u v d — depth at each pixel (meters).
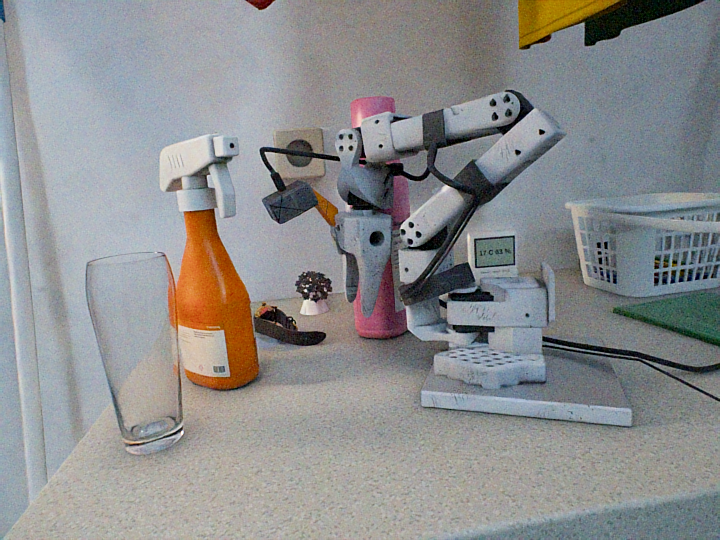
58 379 0.729
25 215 0.687
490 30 0.744
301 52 0.708
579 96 0.782
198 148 0.402
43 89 0.666
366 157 0.457
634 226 0.597
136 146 0.694
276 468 0.312
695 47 0.798
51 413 0.735
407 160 0.756
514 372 0.372
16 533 0.273
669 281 0.621
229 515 0.272
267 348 0.537
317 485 0.292
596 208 0.634
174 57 0.683
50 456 0.745
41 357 0.720
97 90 0.675
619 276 0.632
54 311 0.713
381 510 0.266
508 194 0.790
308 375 0.455
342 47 0.715
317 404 0.395
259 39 0.696
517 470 0.292
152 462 0.331
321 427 0.358
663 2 0.510
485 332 0.451
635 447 0.307
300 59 0.709
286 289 0.759
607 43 0.775
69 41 0.661
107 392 0.743
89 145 0.685
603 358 0.411
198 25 0.682
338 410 0.382
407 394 0.401
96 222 0.702
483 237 0.723
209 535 0.258
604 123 0.796
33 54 0.657
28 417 0.638
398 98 0.739
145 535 0.262
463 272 0.406
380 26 0.719
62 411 0.737
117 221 0.706
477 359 0.388
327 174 0.741
